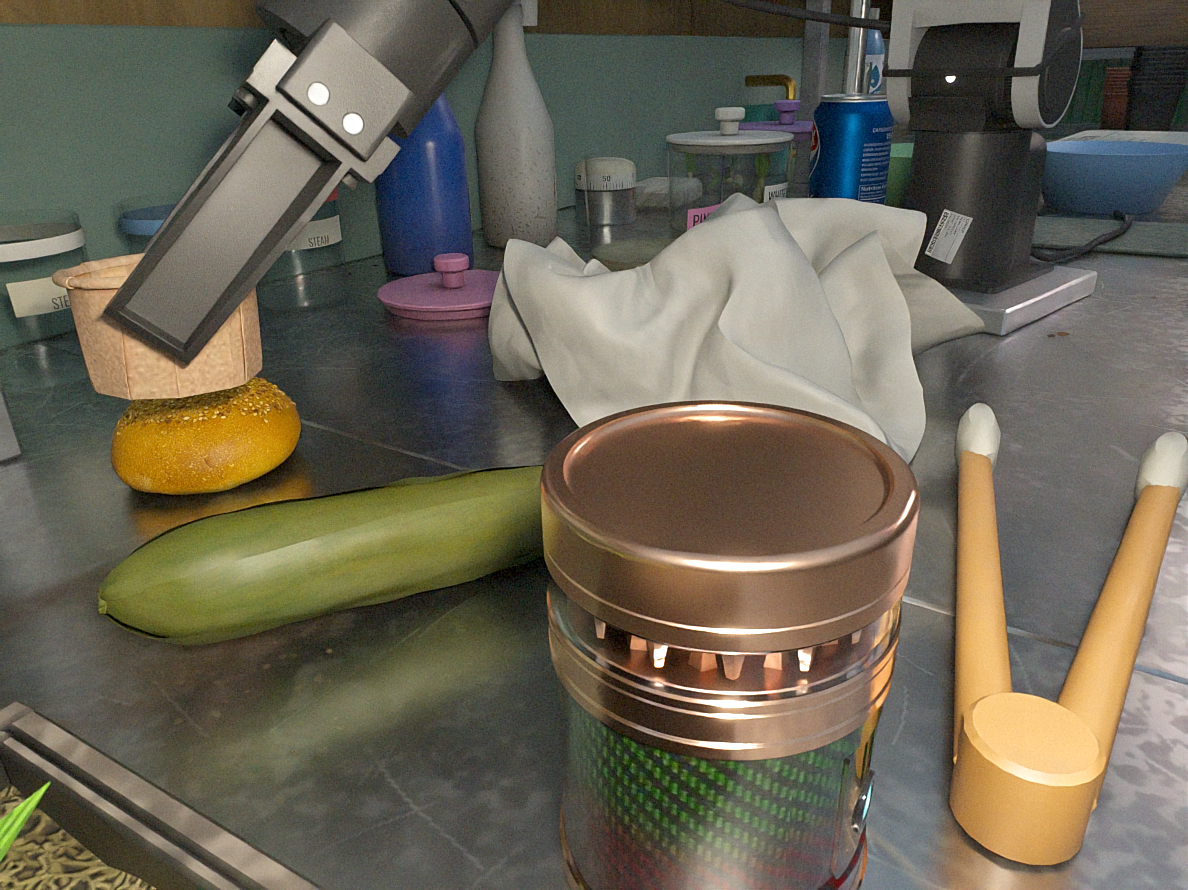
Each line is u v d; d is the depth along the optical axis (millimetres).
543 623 249
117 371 253
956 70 490
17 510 323
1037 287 524
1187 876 167
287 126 232
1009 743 168
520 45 703
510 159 715
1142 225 758
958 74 491
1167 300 546
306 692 224
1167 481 280
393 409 408
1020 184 517
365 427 389
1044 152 539
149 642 245
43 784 127
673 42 1082
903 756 198
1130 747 198
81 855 126
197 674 232
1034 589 258
